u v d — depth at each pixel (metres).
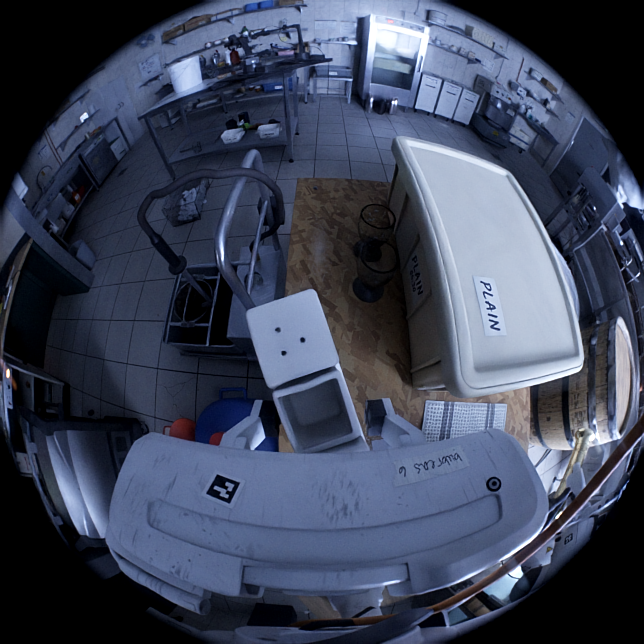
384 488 0.075
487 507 0.057
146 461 0.075
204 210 1.568
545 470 0.938
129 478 0.062
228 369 1.198
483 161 0.456
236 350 0.979
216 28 0.828
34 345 0.851
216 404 0.759
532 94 1.090
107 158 1.751
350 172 1.719
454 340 0.287
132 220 1.583
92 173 1.585
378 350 0.515
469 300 0.318
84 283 1.257
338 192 0.669
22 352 0.649
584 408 0.478
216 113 2.357
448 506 0.062
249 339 0.797
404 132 2.072
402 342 0.521
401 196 0.518
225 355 1.044
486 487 0.065
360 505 0.069
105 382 1.117
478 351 0.293
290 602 0.663
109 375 1.136
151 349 1.214
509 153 2.325
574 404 0.546
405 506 0.066
